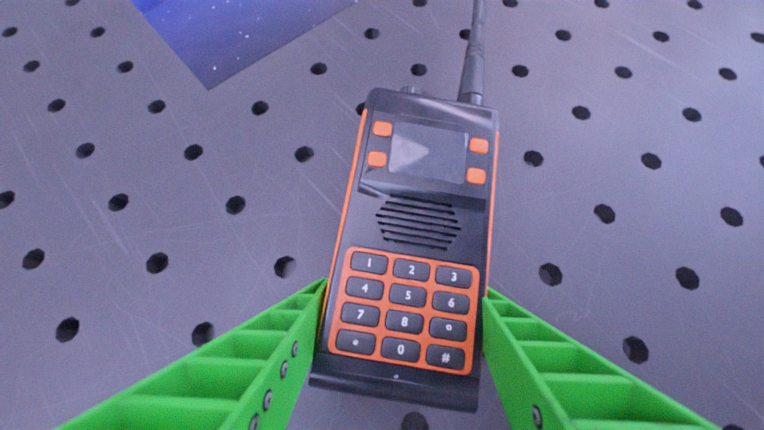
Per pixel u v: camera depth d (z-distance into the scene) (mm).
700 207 171
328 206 175
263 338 86
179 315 155
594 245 164
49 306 157
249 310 155
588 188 177
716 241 164
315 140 192
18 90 212
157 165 187
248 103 204
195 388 75
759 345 145
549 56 215
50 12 241
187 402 61
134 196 180
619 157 184
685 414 58
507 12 232
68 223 174
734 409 136
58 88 212
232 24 231
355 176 121
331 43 223
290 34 226
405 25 228
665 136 189
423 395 104
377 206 117
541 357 82
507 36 223
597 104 199
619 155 184
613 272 159
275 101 204
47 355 149
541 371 82
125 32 231
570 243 165
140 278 162
